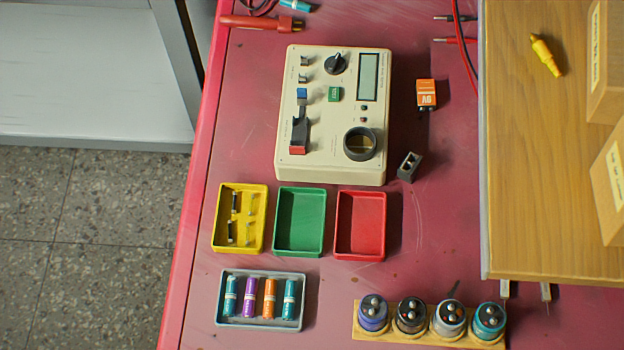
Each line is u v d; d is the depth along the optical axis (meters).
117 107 1.819
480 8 0.816
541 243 0.693
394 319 0.971
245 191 1.075
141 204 1.967
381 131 1.059
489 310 0.928
